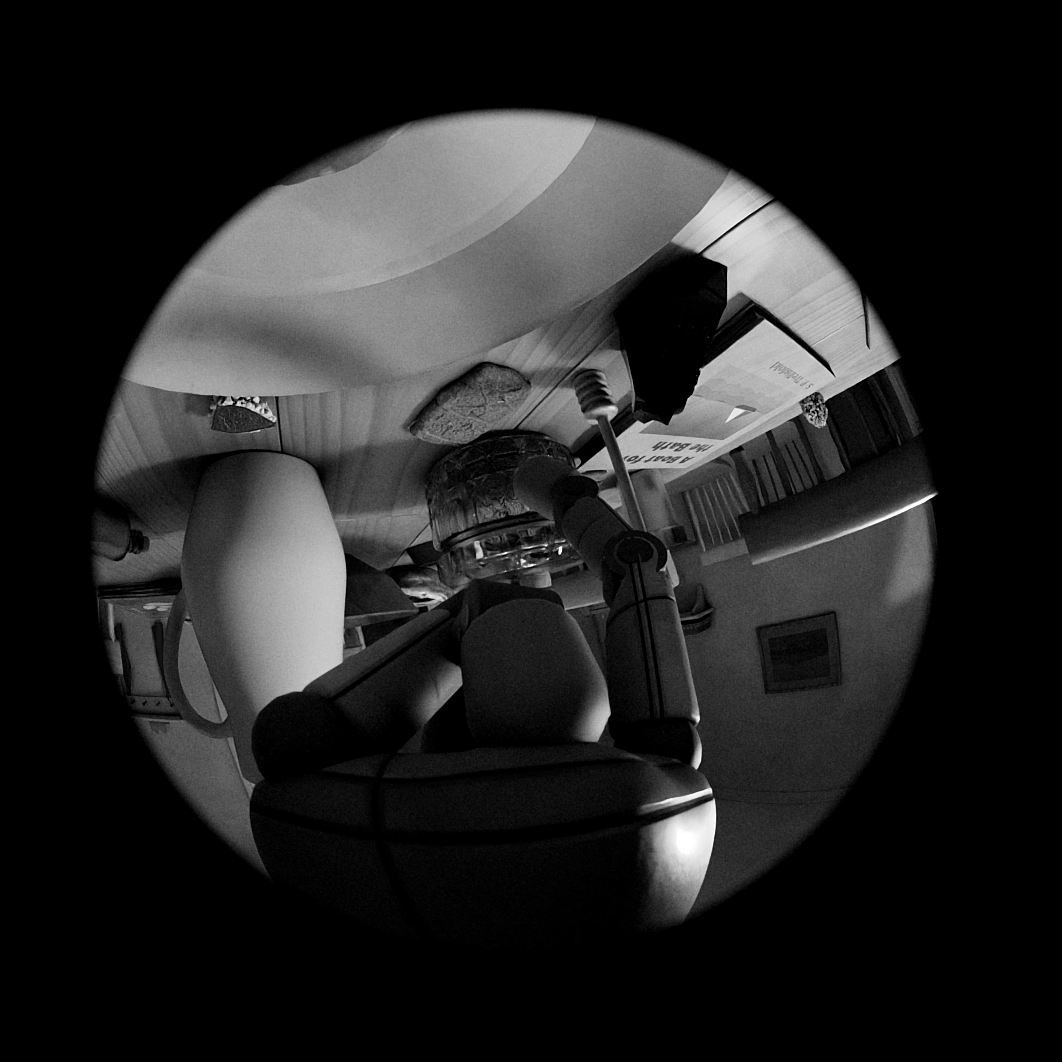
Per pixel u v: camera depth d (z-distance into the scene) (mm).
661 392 141
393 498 313
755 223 82
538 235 88
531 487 127
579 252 93
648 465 337
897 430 275
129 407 89
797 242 84
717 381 194
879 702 1006
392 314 108
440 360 128
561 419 242
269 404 145
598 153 57
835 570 1363
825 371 184
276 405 150
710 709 2057
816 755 1314
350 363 118
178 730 1281
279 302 87
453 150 54
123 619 1250
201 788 1201
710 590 2074
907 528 955
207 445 152
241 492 160
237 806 1306
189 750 1274
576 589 929
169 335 65
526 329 120
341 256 82
